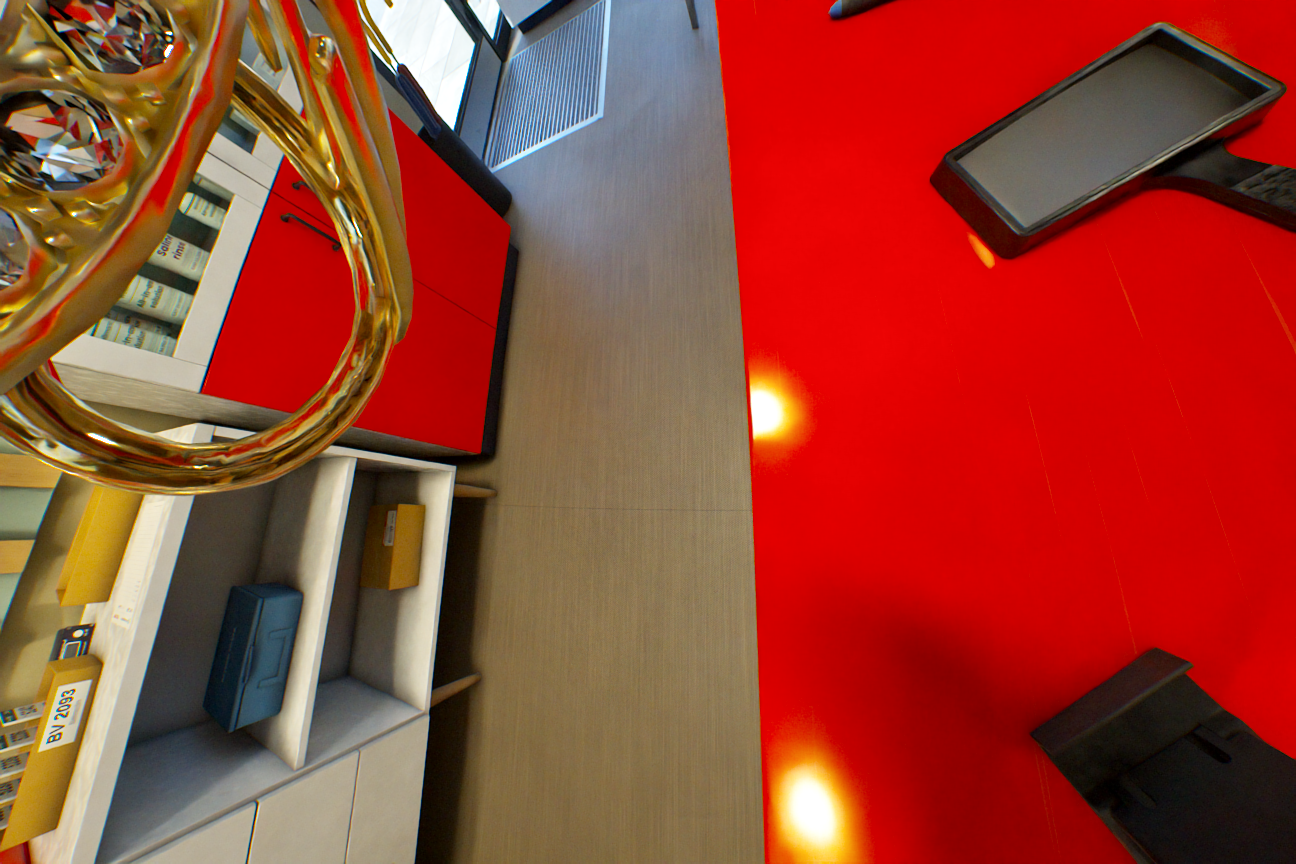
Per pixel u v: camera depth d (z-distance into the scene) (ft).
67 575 2.229
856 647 0.524
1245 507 0.387
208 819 1.996
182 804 2.058
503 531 4.548
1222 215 0.451
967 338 0.554
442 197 4.208
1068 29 0.587
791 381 0.660
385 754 2.905
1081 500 0.453
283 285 2.720
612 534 3.908
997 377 0.525
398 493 4.229
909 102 0.682
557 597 4.007
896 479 0.553
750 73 0.872
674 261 4.403
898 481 0.552
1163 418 0.435
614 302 4.646
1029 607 0.451
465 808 3.863
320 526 2.974
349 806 2.619
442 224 4.186
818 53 0.801
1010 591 0.463
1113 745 0.384
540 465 4.539
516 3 7.059
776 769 0.527
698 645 3.275
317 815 2.433
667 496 3.750
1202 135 0.446
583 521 4.095
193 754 2.481
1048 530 0.461
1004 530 0.481
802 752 0.519
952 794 0.439
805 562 0.581
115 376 1.964
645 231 4.713
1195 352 0.435
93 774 1.666
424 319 3.887
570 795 3.419
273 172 2.695
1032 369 0.508
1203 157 0.458
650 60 5.543
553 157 5.978
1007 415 0.509
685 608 3.405
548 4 7.143
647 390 4.142
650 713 3.301
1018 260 0.546
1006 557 0.474
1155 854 0.317
